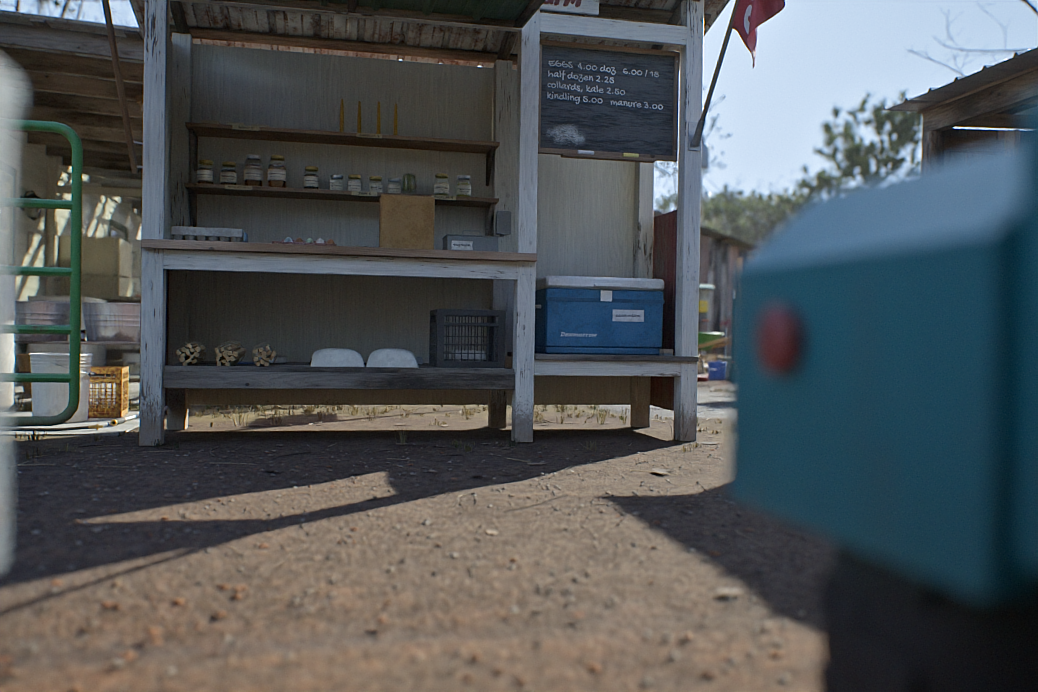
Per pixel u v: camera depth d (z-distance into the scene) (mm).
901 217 599
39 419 3635
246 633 1500
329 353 4144
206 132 4498
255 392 4665
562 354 4326
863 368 592
